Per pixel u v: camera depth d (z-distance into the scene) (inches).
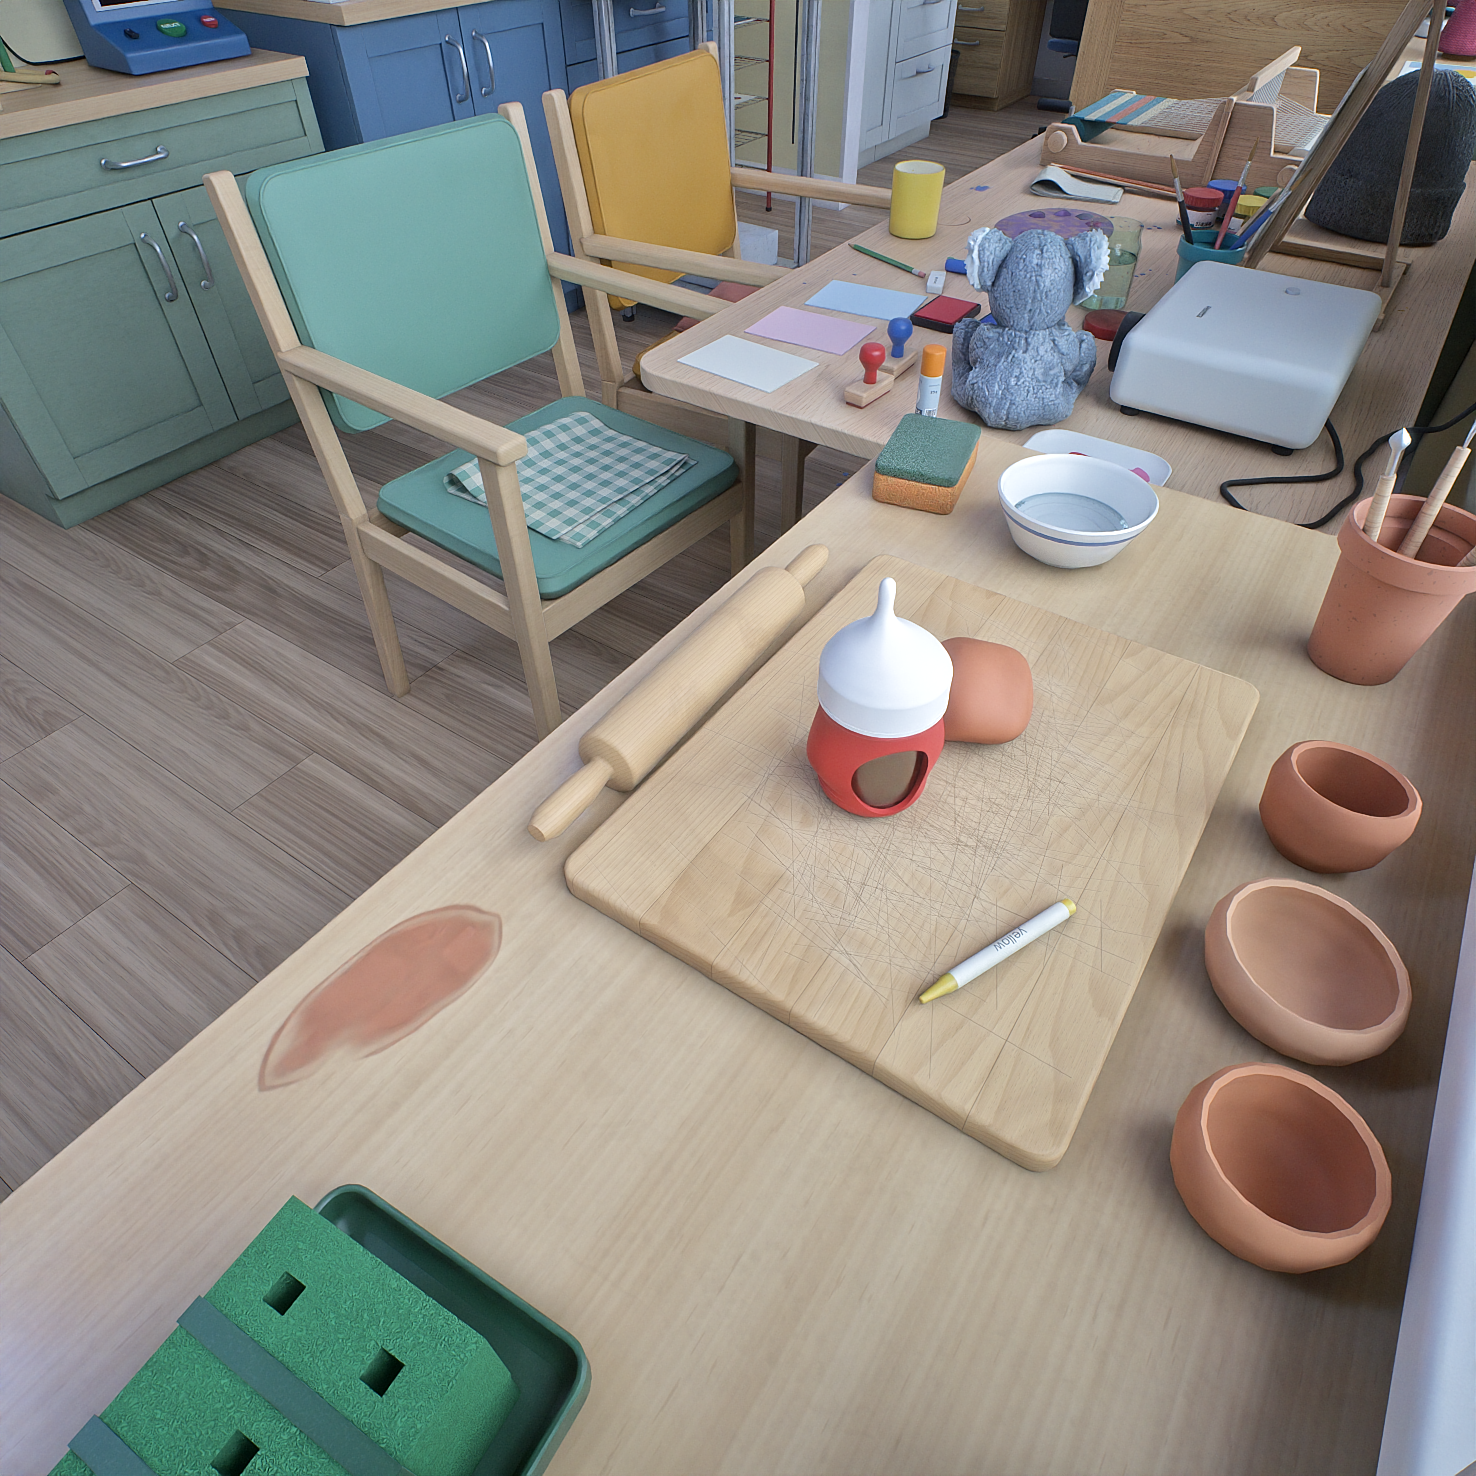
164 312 87.17
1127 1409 12.79
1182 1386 12.97
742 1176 14.95
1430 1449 10.52
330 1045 16.51
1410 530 22.41
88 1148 15.25
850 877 18.31
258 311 53.07
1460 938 18.08
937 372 39.99
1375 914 18.47
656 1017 16.90
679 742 21.82
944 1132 15.44
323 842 63.05
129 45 80.29
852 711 17.09
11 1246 14.21
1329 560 27.06
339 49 87.25
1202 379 40.47
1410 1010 17.01
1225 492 38.39
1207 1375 13.07
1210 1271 13.99
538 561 54.59
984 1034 15.99
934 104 186.84
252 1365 10.63
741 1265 14.04
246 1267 11.37
